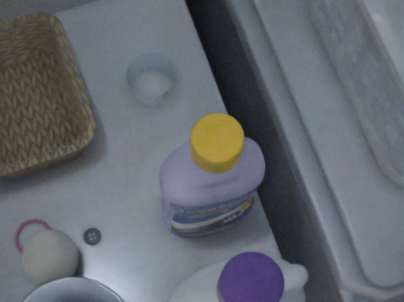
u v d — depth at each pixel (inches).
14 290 34.43
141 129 37.26
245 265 24.83
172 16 39.41
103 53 38.58
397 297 39.99
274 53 38.38
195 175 27.84
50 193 36.04
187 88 38.06
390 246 34.77
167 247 35.34
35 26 36.26
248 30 39.27
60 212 35.74
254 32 39.24
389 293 34.93
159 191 36.24
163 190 29.57
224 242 35.50
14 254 35.00
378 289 34.96
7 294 34.36
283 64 37.78
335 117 36.85
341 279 35.28
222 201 29.87
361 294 35.74
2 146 36.42
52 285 29.39
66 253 32.68
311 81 37.46
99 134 37.11
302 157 37.03
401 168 35.87
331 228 35.87
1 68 37.76
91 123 34.14
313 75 37.57
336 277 35.97
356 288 35.13
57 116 37.02
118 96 37.81
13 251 35.04
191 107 37.73
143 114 37.53
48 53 37.96
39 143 36.53
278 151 39.93
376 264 34.47
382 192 35.64
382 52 28.92
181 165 28.27
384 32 26.97
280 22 38.51
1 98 37.26
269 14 38.65
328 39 36.57
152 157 36.79
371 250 34.69
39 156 33.55
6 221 35.51
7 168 33.31
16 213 35.66
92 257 35.07
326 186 36.57
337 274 35.62
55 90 37.48
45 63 37.96
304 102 37.06
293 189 39.22
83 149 35.81
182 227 33.39
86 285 29.93
